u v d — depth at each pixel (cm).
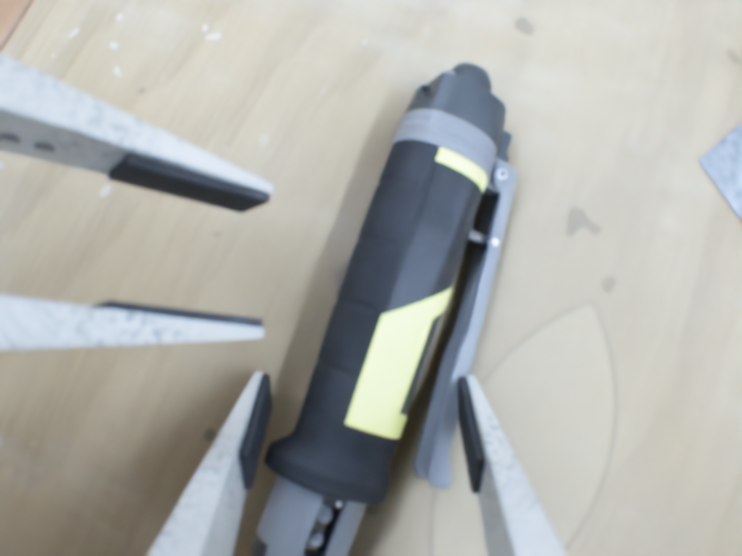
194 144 17.1
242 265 16.5
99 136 8.7
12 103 7.6
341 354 13.4
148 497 15.4
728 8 17.9
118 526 15.3
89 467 15.6
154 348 16.1
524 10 17.8
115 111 9.0
